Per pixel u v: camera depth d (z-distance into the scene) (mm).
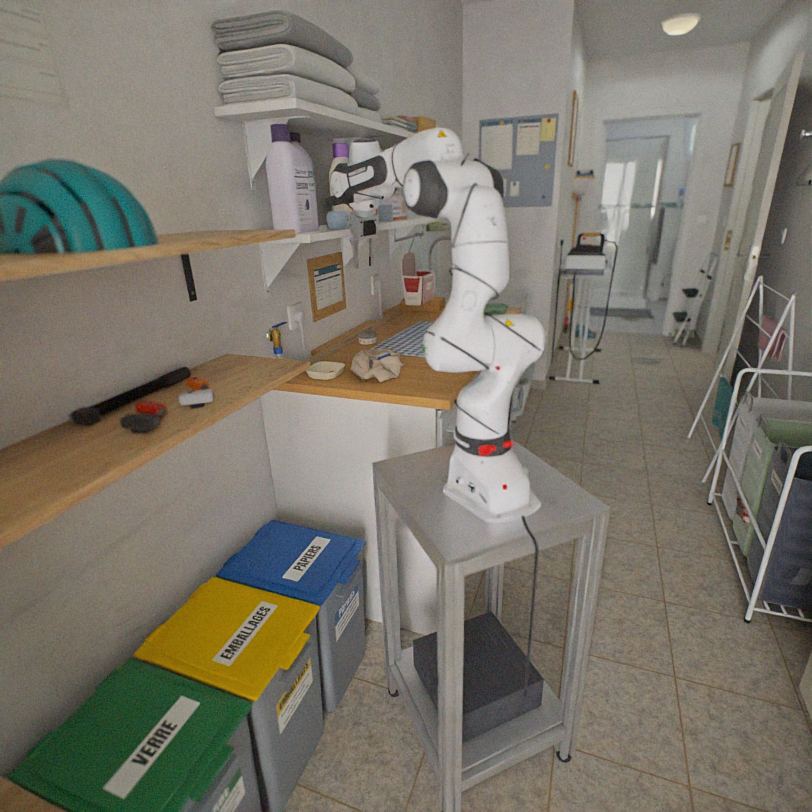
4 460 870
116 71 1047
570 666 1230
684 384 3913
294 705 1234
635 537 2205
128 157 1094
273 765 1178
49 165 771
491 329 976
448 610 957
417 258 2855
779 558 1662
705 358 4494
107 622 1169
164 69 1156
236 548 1594
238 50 1296
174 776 907
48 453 889
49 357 980
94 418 996
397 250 2586
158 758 937
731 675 1566
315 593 1322
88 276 1037
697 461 2802
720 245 4461
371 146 1333
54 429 986
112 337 1104
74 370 1030
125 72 1066
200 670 1120
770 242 3136
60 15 932
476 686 1284
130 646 1240
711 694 1509
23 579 978
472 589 1945
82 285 1027
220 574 1410
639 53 4445
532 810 1240
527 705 1308
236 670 1109
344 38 1881
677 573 1990
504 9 3111
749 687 1527
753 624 1746
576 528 1028
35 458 873
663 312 6235
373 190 1315
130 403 1105
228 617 1252
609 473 2713
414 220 2072
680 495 2496
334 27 1809
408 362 1710
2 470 836
